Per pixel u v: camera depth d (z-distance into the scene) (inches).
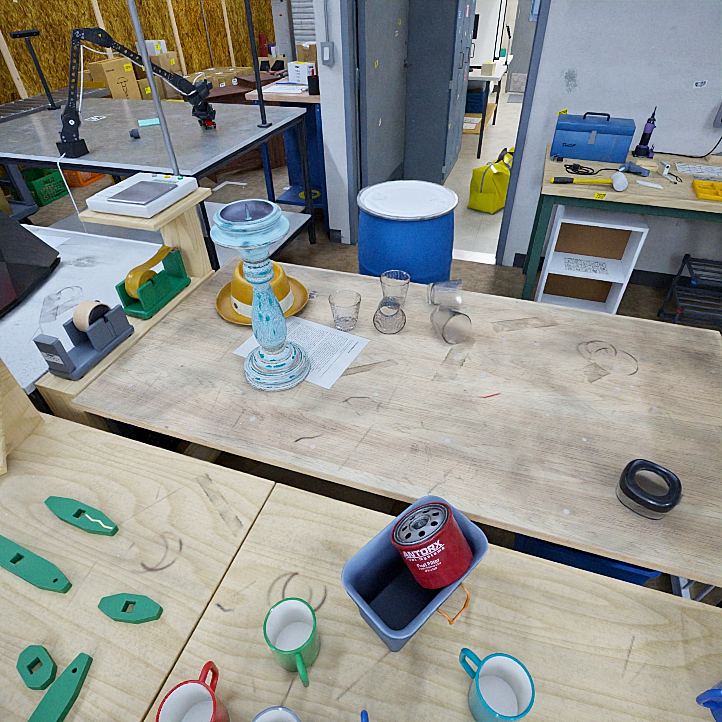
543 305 52.71
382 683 26.52
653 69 87.26
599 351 46.32
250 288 49.66
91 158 85.54
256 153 179.93
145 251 65.11
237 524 34.45
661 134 93.35
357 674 26.90
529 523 32.29
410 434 38.69
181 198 50.66
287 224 35.89
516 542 59.94
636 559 30.35
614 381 42.97
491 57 180.25
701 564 29.70
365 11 101.55
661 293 110.92
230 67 250.53
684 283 110.20
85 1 180.13
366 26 103.79
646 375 43.49
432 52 138.54
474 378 43.71
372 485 35.00
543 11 86.92
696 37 82.32
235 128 98.91
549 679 26.44
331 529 34.00
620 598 29.75
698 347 46.46
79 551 33.00
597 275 92.10
